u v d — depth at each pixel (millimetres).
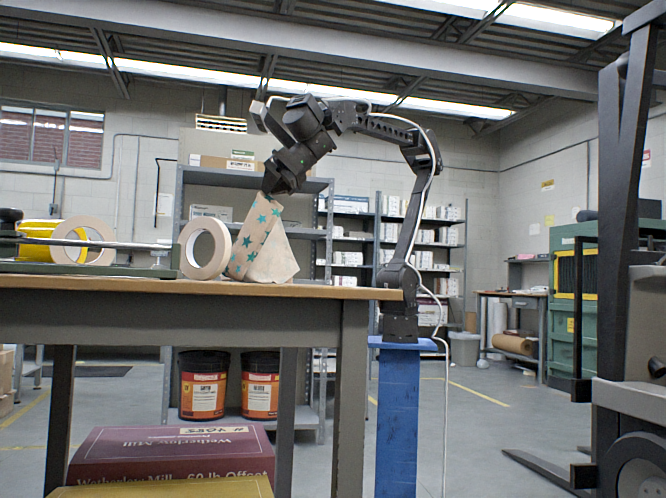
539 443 3198
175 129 6451
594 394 2020
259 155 3499
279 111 6783
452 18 4526
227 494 1097
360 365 943
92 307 849
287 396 1604
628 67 1976
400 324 1287
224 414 3114
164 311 876
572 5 4379
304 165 1037
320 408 2999
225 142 3449
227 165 3040
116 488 1103
